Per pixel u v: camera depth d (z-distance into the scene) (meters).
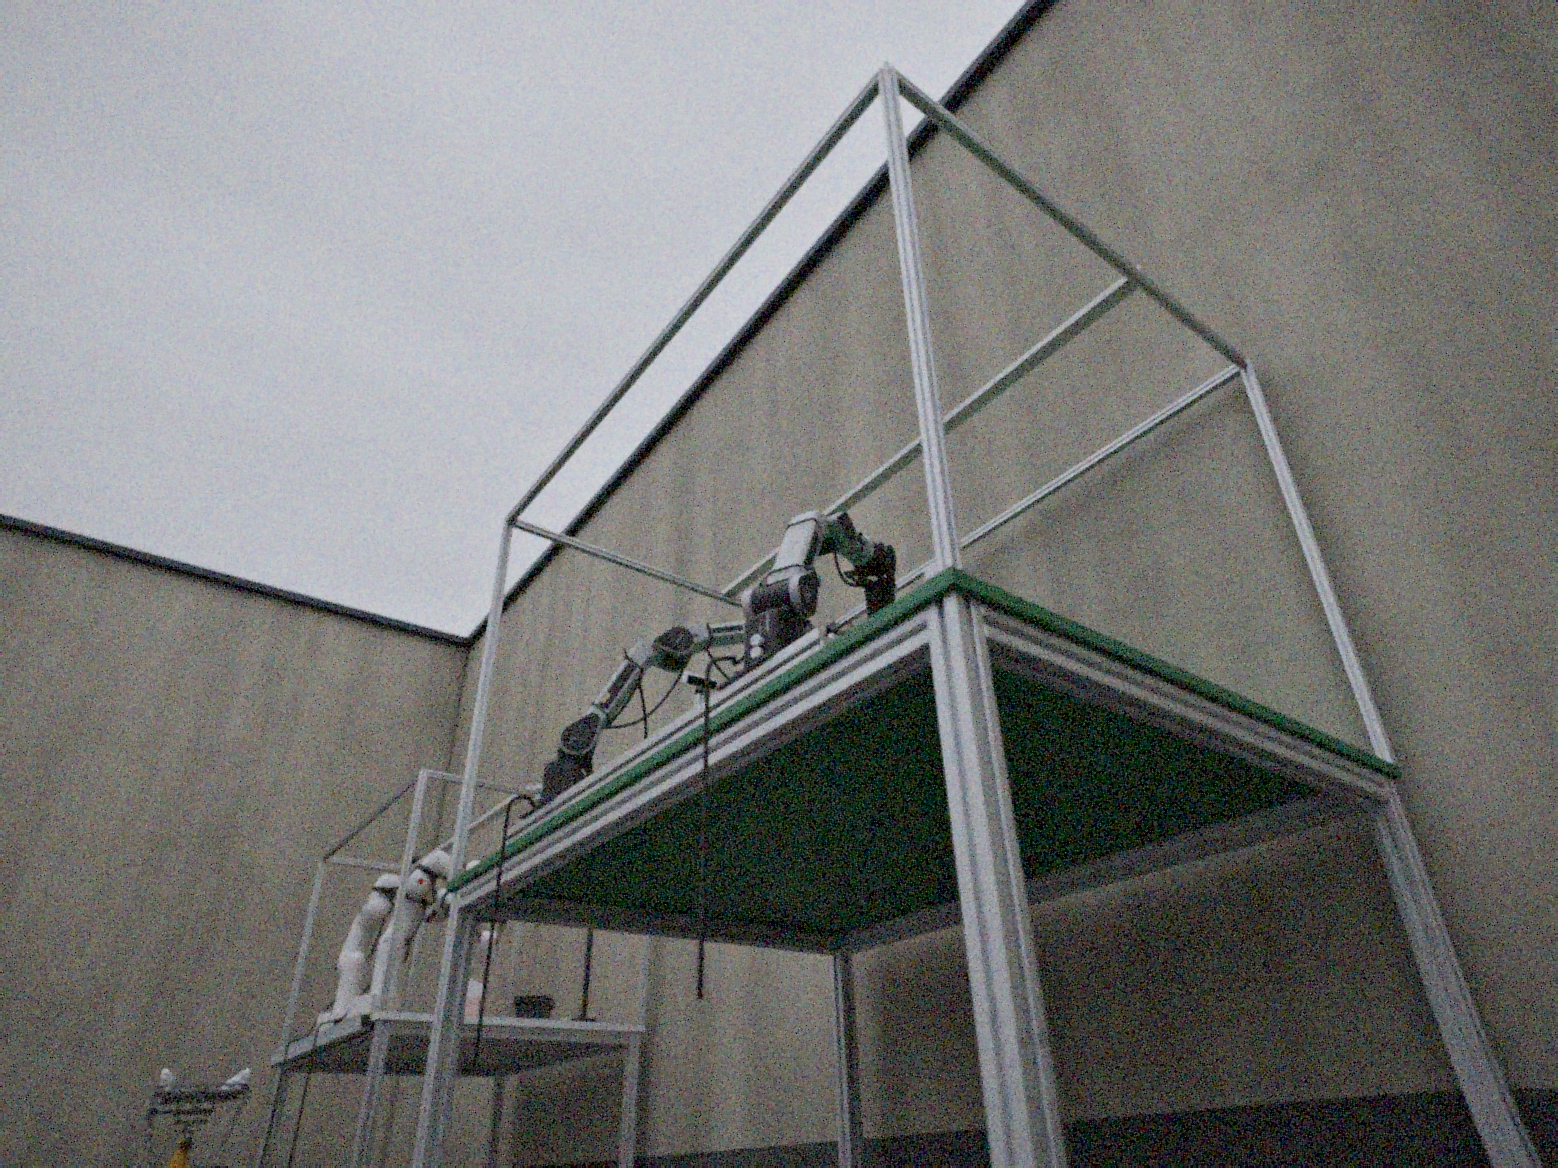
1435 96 1.853
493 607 2.198
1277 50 2.199
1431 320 1.733
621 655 4.299
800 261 3.826
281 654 5.641
